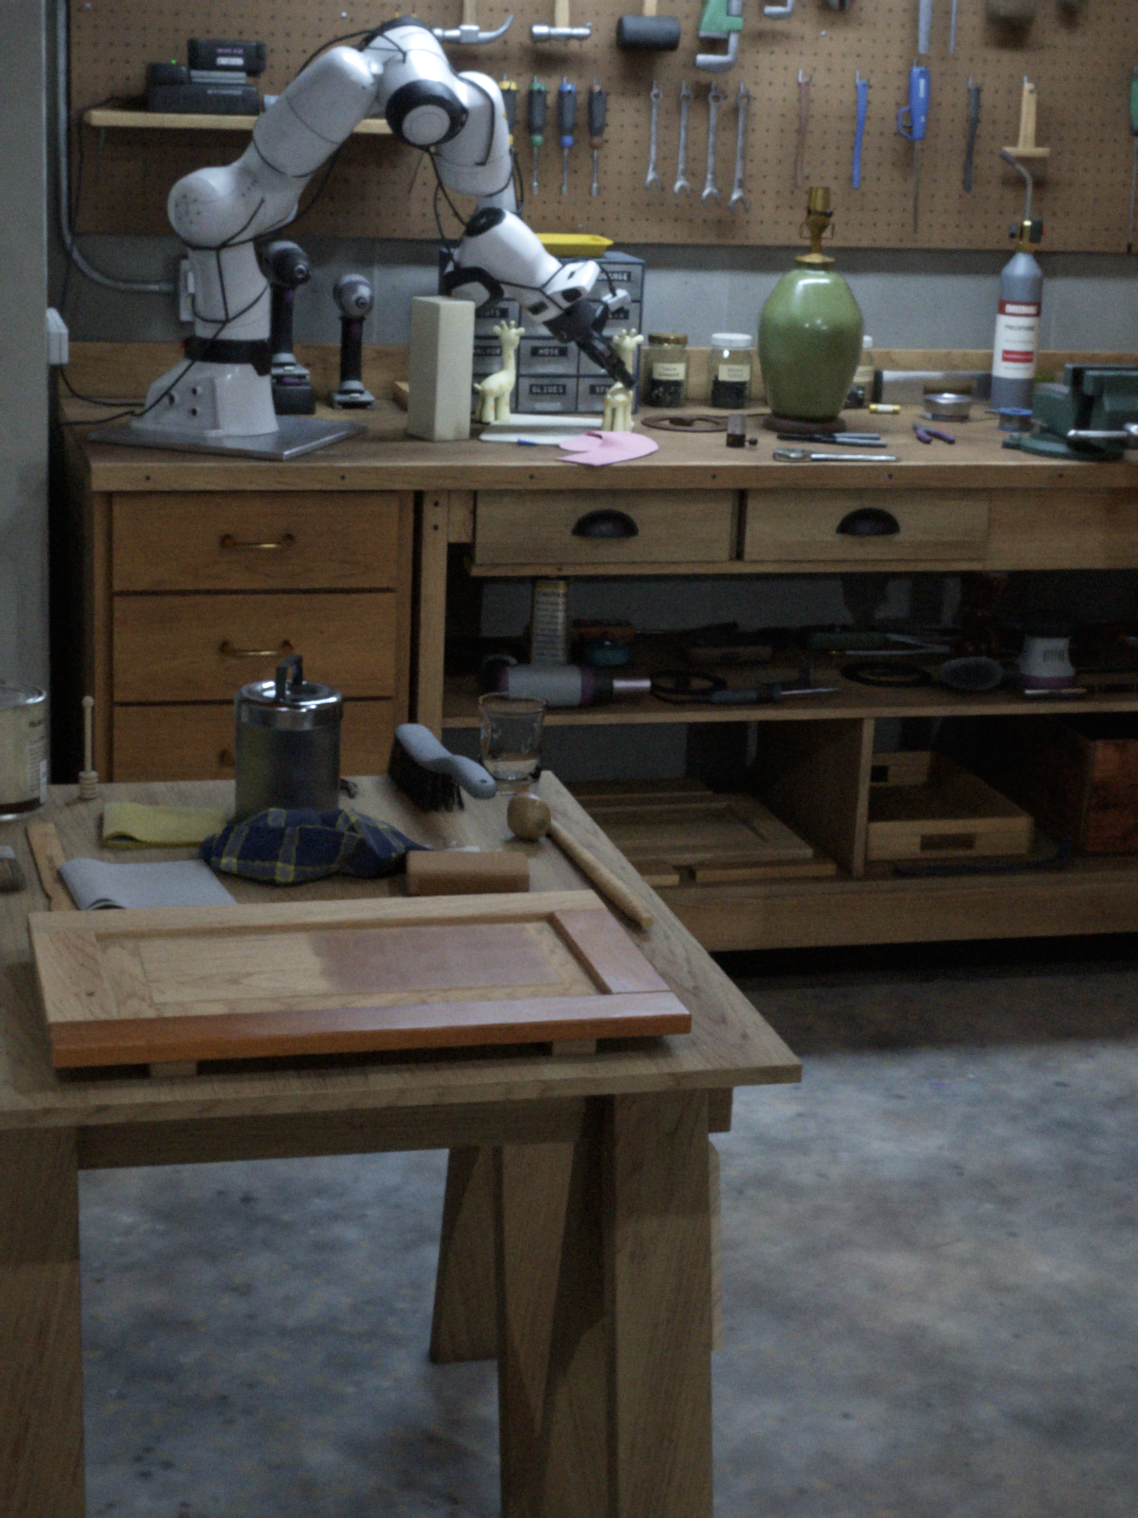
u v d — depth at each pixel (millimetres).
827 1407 3216
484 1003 2319
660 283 4699
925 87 4648
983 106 4725
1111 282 4898
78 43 4362
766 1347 3351
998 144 4750
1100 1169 3904
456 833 2902
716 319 4740
